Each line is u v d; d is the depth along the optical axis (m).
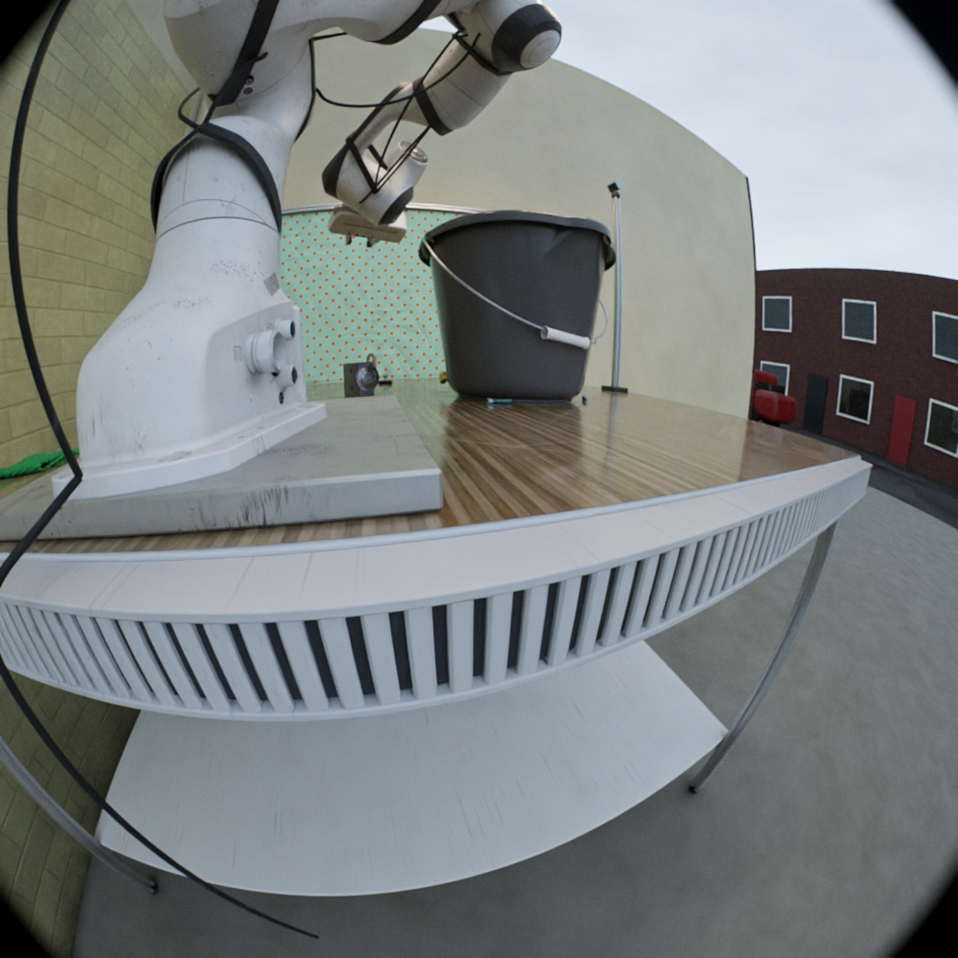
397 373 1.316
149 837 0.234
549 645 0.112
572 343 0.446
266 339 0.161
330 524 0.117
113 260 0.567
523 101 1.145
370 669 0.094
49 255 0.279
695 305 1.748
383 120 0.380
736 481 0.168
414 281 1.228
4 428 0.239
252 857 0.307
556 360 0.461
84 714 0.375
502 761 0.575
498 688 0.106
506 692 0.748
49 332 0.358
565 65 1.095
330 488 0.114
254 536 0.105
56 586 0.057
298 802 0.440
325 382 1.241
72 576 0.065
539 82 1.117
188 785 0.381
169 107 0.516
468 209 1.176
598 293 0.470
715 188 1.546
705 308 1.777
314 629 0.085
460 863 0.377
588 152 1.309
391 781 0.522
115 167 0.405
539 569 0.099
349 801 0.467
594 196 1.396
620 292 0.835
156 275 0.132
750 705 0.478
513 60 0.240
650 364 1.764
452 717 0.680
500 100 1.122
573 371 0.485
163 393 0.109
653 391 1.820
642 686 0.723
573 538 0.117
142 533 0.094
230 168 0.137
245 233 0.164
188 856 0.249
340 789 0.488
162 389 0.109
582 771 0.537
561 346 0.454
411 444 0.162
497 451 0.218
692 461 0.208
